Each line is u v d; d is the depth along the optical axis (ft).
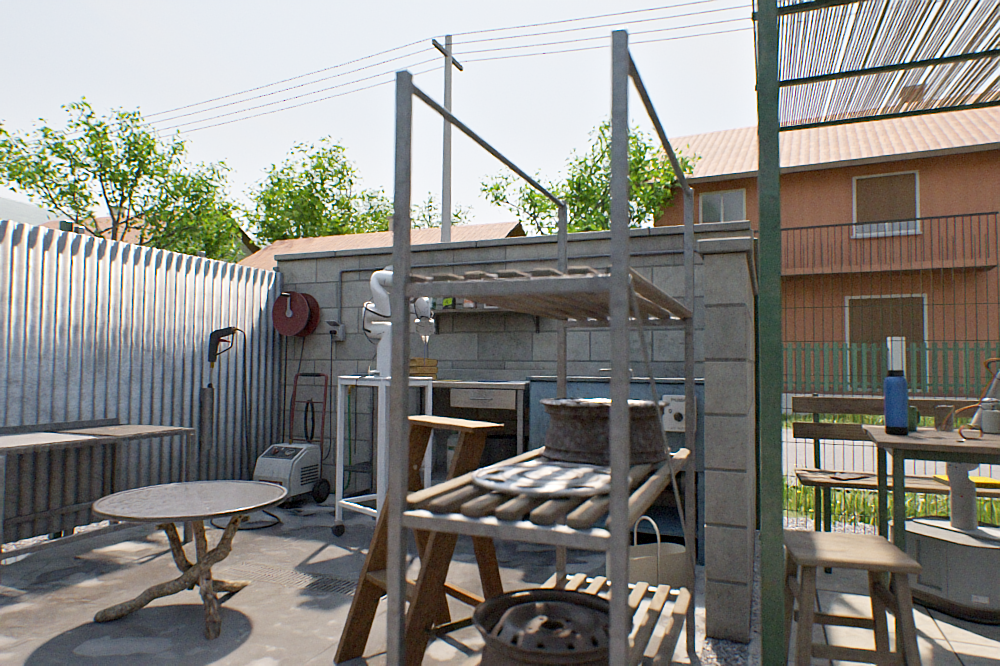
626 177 3.897
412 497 4.566
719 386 7.770
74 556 10.671
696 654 7.241
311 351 16.564
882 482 8.777
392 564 4.390
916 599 8.818
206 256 78.517
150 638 7.540
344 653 6.989
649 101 4.831
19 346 10.876
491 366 14.633
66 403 11.616
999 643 7.604
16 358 10.847
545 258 14.168
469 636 7.669
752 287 11.283
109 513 7.471
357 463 15.114
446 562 6.624
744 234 12.685
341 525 12.065
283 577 9.722
